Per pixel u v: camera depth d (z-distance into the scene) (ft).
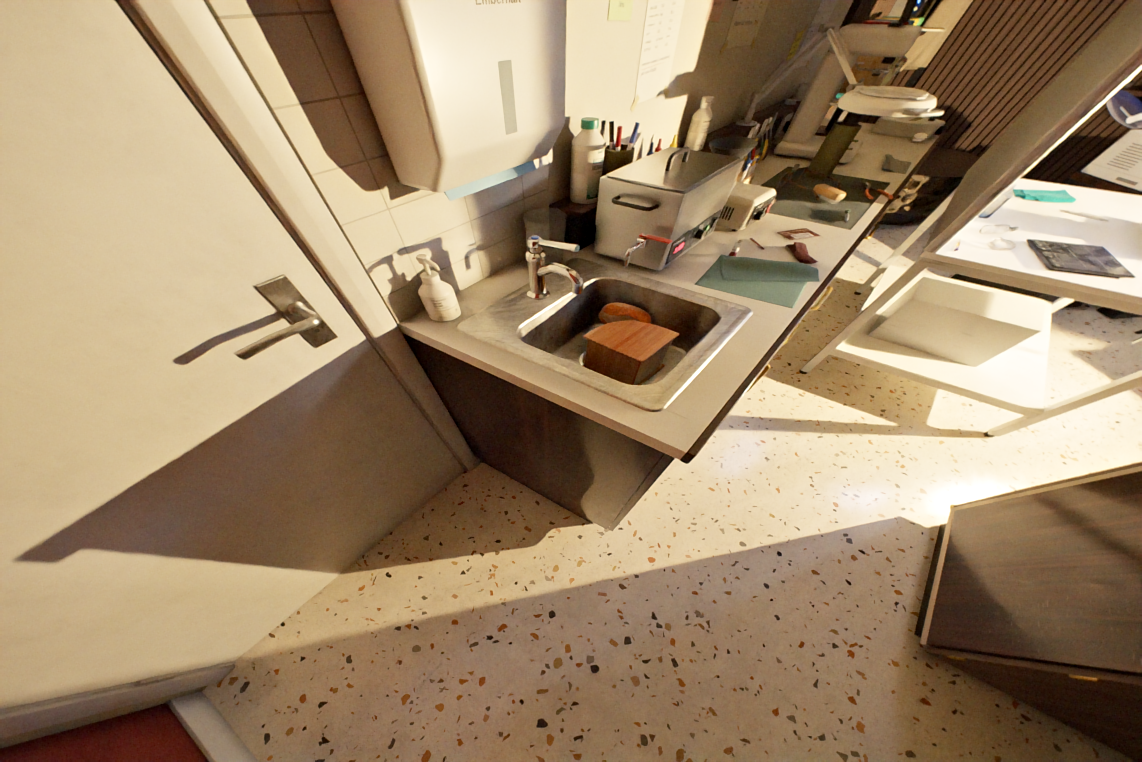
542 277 2.323
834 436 5.012
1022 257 3.665
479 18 1.290
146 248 1.301
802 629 3.540
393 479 3.492
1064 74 4.048
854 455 4.814
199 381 1.696
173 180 1.249
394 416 2.920
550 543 4.087
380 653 3.430
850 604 3.678
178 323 1.503
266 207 1.485
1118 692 2.166
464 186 1.828
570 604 3.690
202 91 1.152
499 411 2.645
